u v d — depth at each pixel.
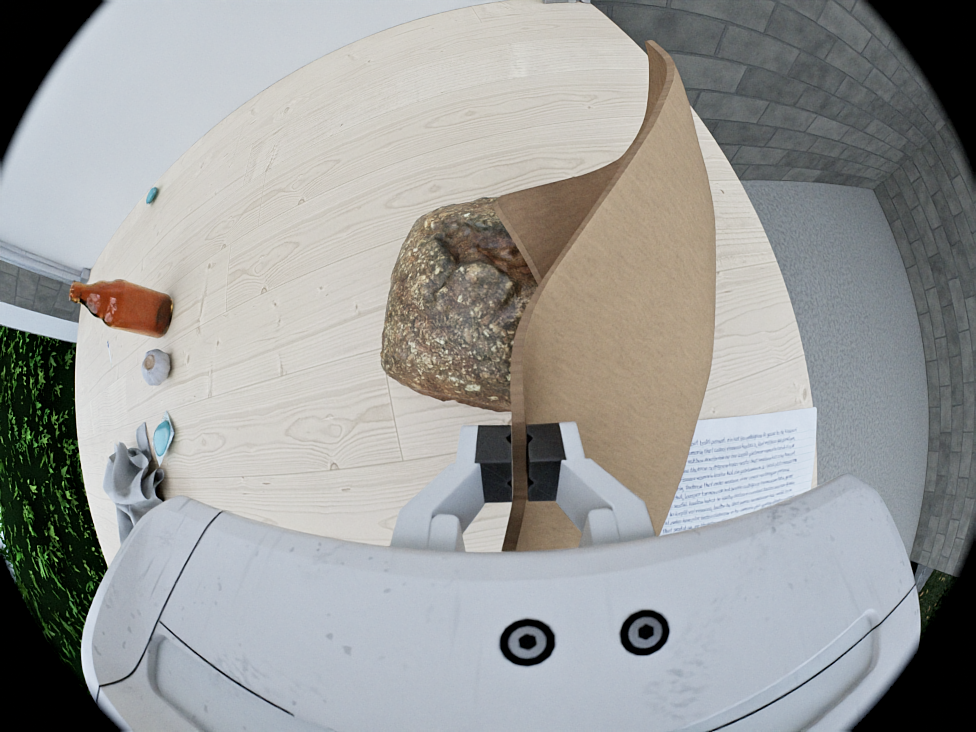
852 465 0.815
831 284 0.940
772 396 0.216
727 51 0.414
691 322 0.132
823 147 0.689
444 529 0.064
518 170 0.272
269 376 0.283
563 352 0.121
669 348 0.132
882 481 0.731
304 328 0.283
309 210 0.301
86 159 0.197
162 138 0.328
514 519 0.089
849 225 0.931
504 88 0.289
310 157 0.315
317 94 0.338
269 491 0.269
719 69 0.488
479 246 0.183
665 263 0.118
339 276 0.283
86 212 0.308
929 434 0.603
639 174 0.100
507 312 0.170
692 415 0.147
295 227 0.301
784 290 0.223
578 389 0.127
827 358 0.916
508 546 0.086
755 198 1.047
